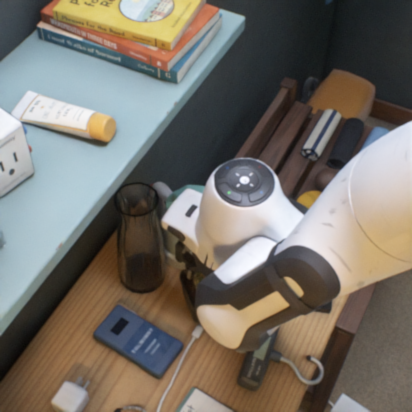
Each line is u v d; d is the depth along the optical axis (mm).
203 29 755
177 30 723
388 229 512
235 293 683
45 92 729
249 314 687
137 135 689
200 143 1515
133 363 1050
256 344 733
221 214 759
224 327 729
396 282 2047
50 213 624
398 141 497
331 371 1533
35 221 618
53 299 1130
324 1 2072
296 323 1097
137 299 1122
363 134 1738
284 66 1932
